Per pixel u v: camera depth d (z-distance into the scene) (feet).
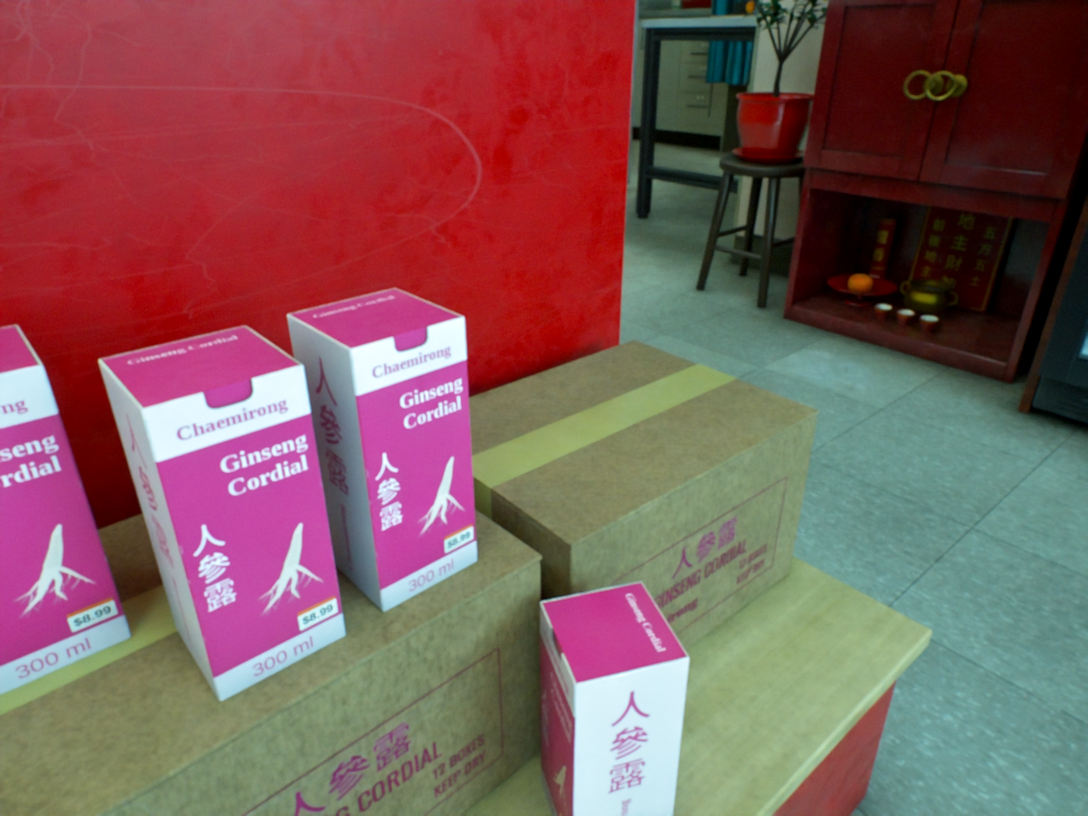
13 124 1.491
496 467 1.967
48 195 1.565
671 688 1.469
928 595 3.597
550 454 2.027
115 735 1.230
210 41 1.668
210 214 1.785
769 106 6.725
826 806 2.341
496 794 1.809
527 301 2.560
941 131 5.506
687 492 1.919
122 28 1.556
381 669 1.411
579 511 1.787
